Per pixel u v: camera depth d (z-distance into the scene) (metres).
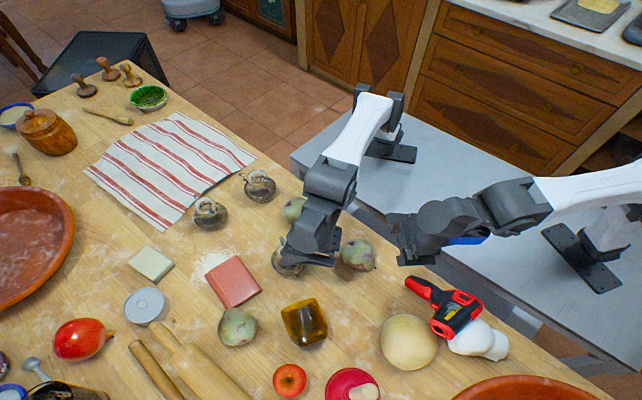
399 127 0.968
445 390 0.686
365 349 0.730
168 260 0.817
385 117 0.685
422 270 0.826
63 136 0.996
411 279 0.779
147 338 0.747
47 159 1.034
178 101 1.170
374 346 0.733
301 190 0.960
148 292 0.773
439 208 0.532
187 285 0.812
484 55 1.592
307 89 2.446
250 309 0.779
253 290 0.785
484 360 0.715
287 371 0.660
